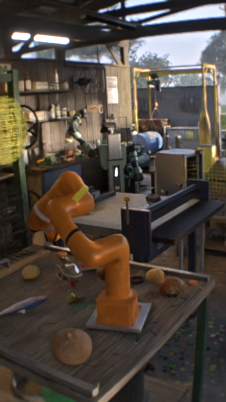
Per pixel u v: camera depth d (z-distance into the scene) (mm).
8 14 4224
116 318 1229
